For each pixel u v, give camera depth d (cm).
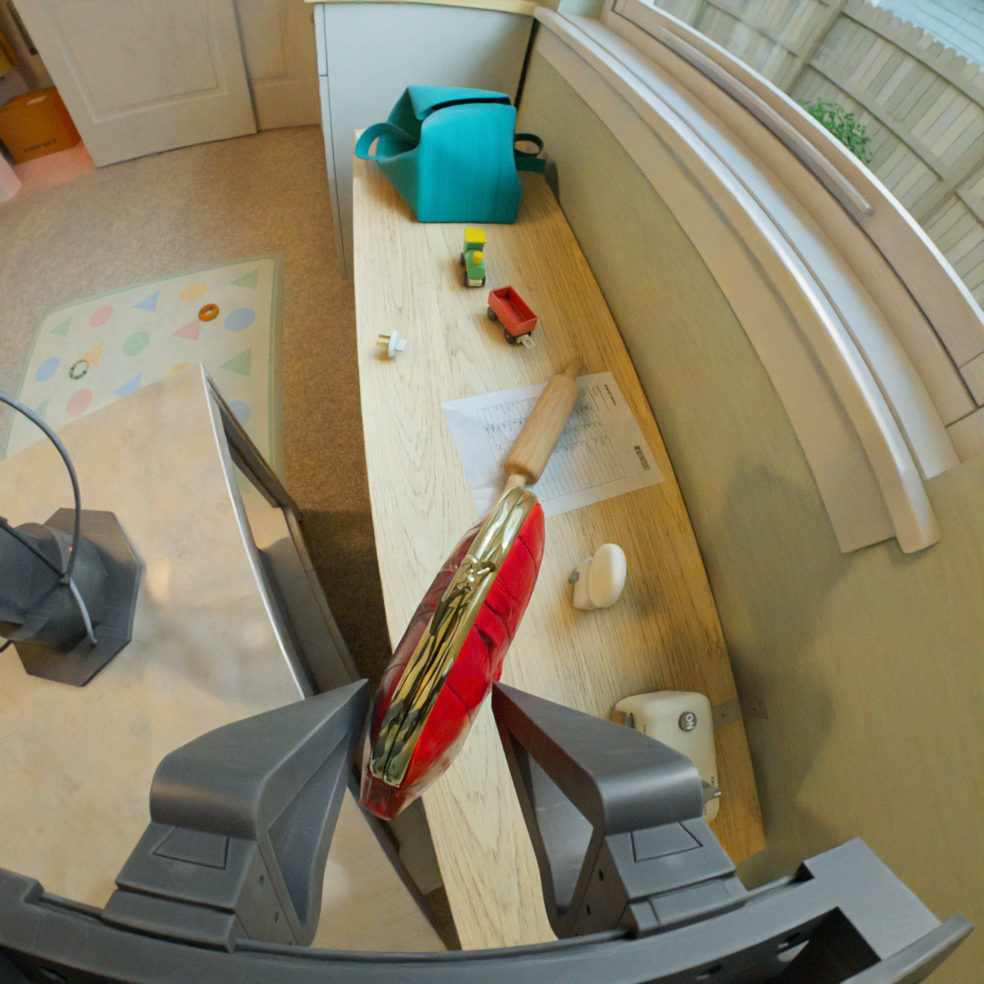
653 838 5.8
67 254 116.4
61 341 103.6
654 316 53.6
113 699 34.1
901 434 25.2
